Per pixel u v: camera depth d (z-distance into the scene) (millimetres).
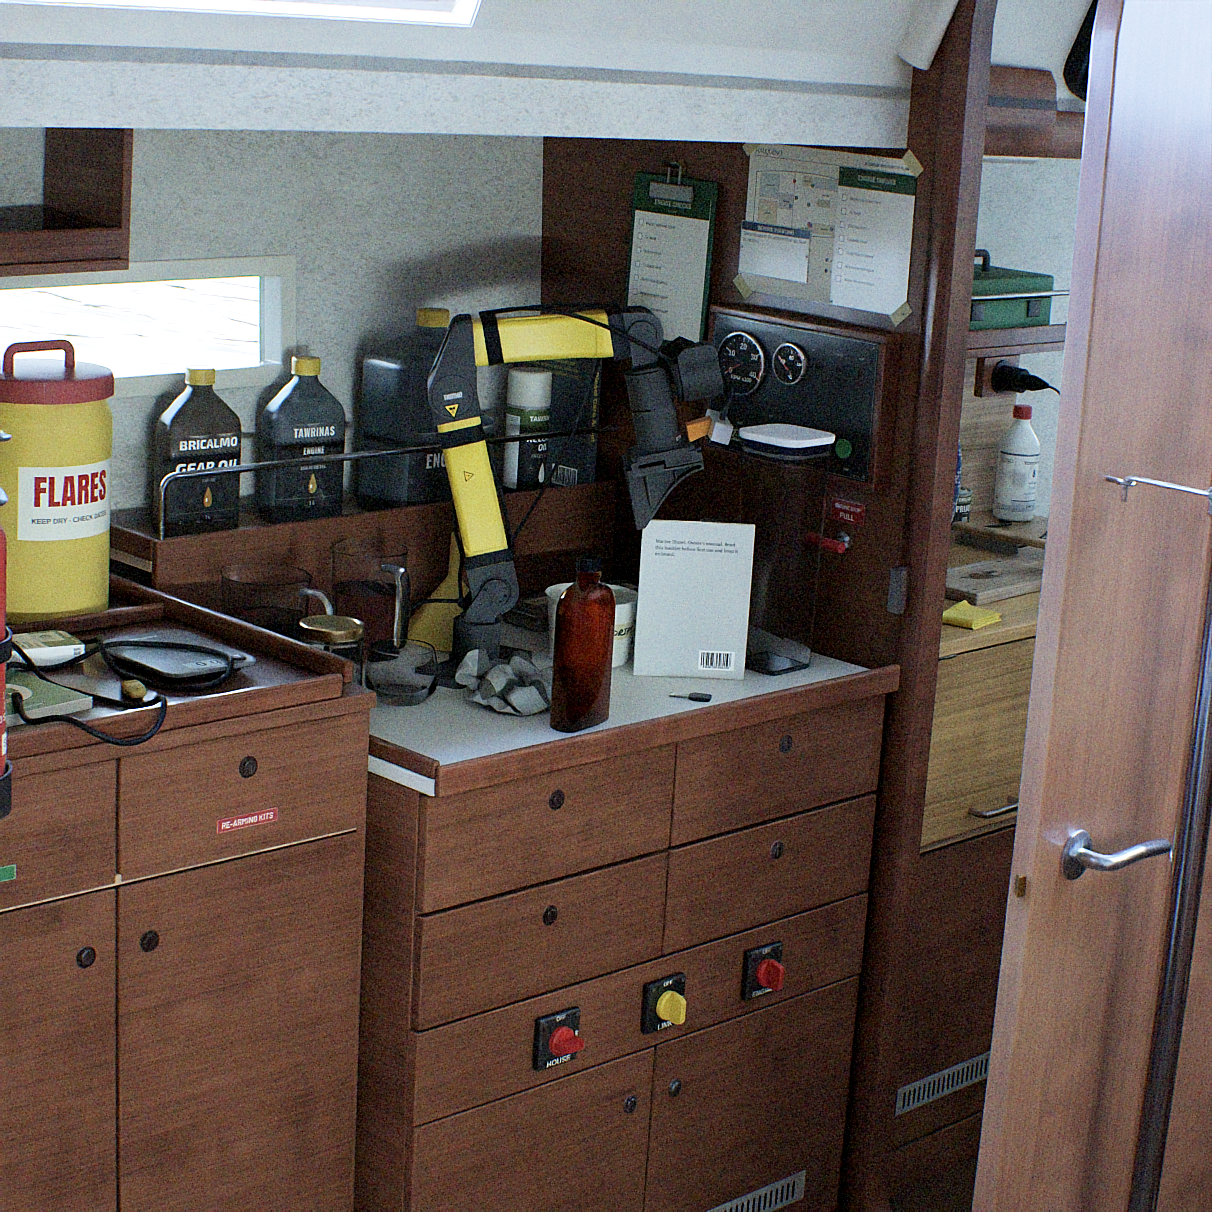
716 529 3363
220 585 3327
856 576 3550
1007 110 3489
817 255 3527
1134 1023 2498
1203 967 2575
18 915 2640
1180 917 2274
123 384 3411
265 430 3503
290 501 3515
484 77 2829
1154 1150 2328
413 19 2739
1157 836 2451
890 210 3425
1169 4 2180
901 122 3376
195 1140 2878
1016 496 4461
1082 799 2339
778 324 3543
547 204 3896
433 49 2767
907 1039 3781
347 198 3640
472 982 3034
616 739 3095
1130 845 2418
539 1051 3127
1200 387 2338
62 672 2913
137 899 2749
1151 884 2462
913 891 3587
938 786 3670
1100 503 2258
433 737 3071
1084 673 2296
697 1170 3421
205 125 2570
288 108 2642
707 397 3314
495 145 3820
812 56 3220
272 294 3590
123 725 2674
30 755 2598
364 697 2910
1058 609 2254
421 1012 2983
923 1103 3846
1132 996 2483
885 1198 3693
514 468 3769
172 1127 2850
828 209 3502
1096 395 2218
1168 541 2352
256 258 3537
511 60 2853
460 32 2789
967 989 3867
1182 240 2267
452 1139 3066
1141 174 2200
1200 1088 2629
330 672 2958
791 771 3382
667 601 3382
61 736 2620
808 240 3534
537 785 3043
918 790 3544
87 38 2444
